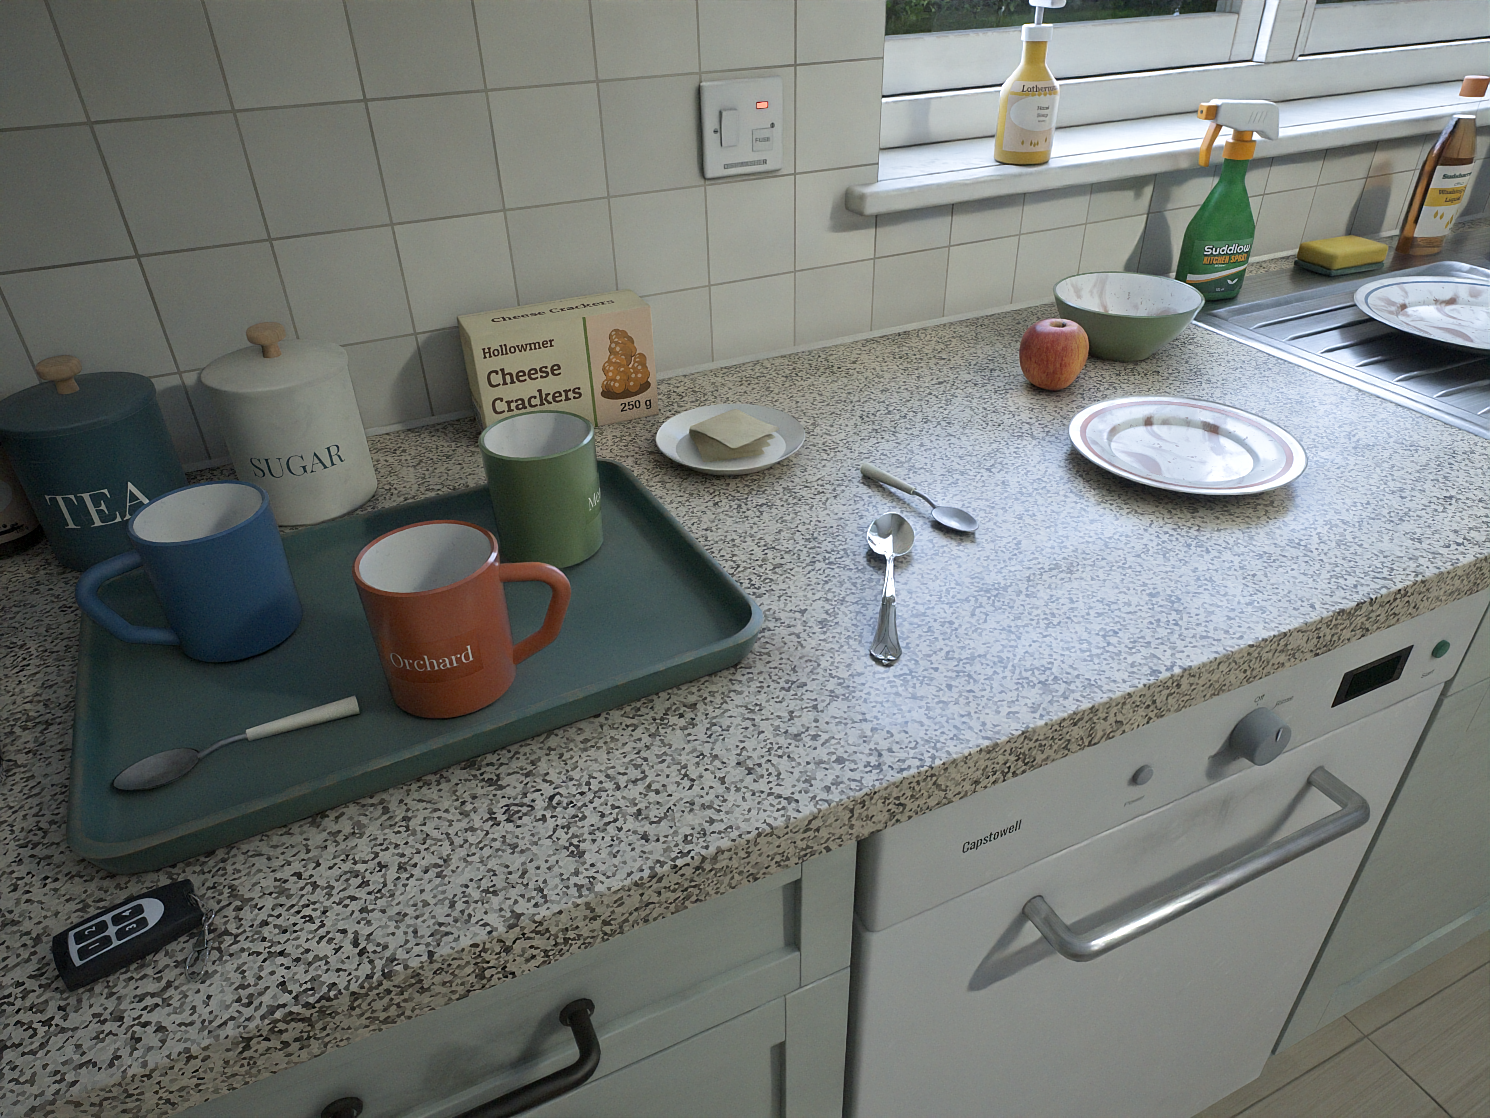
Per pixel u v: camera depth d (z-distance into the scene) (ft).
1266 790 2.654
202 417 2.871
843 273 3.559
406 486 2.809
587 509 2.335
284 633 2.141
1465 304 3.845
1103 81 4.212
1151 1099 3.499
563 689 2.004
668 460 2.911
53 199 2.473
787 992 2.124
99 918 1.547
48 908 1.609
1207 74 4.429
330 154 2.685
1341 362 3.472
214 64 2.480
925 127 3.956
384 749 1.868
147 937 1.515
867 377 3.408
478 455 2.965
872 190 3.336
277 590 2.097
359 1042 1.632
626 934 1.793
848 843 1.838
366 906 1.599
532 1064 1.876
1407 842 3.345
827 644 2.153
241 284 2.746
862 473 2.791
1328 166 4.352
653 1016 1.956
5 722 1.995
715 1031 2.077
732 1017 2.079
